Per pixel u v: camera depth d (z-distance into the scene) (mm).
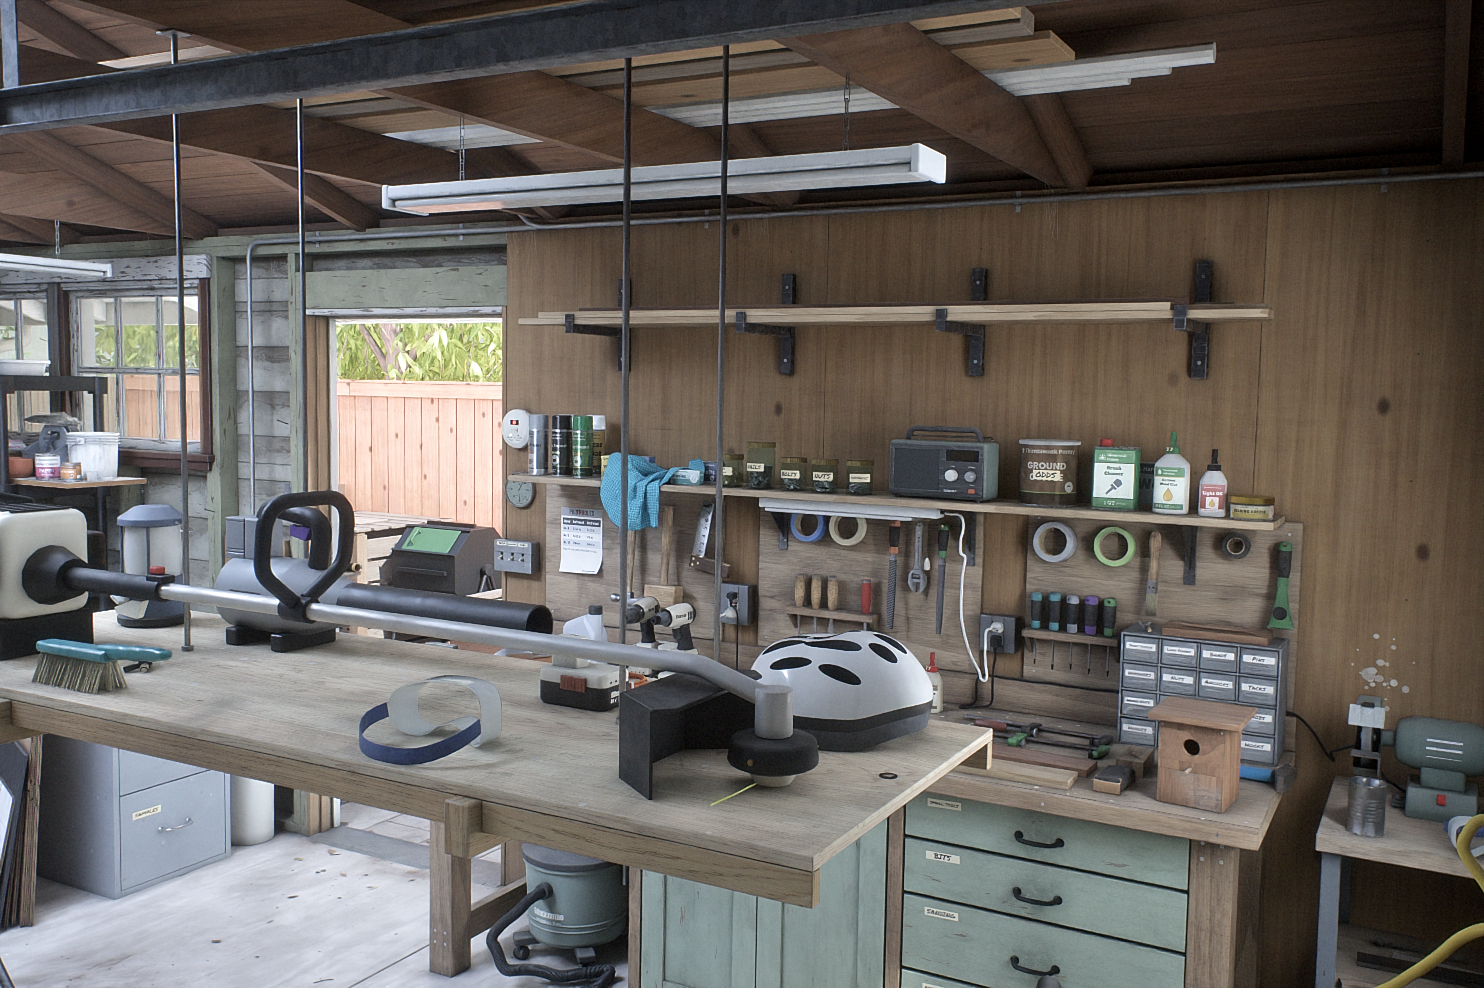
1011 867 3007
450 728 1701
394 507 8781
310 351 4913
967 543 3623
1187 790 2803
